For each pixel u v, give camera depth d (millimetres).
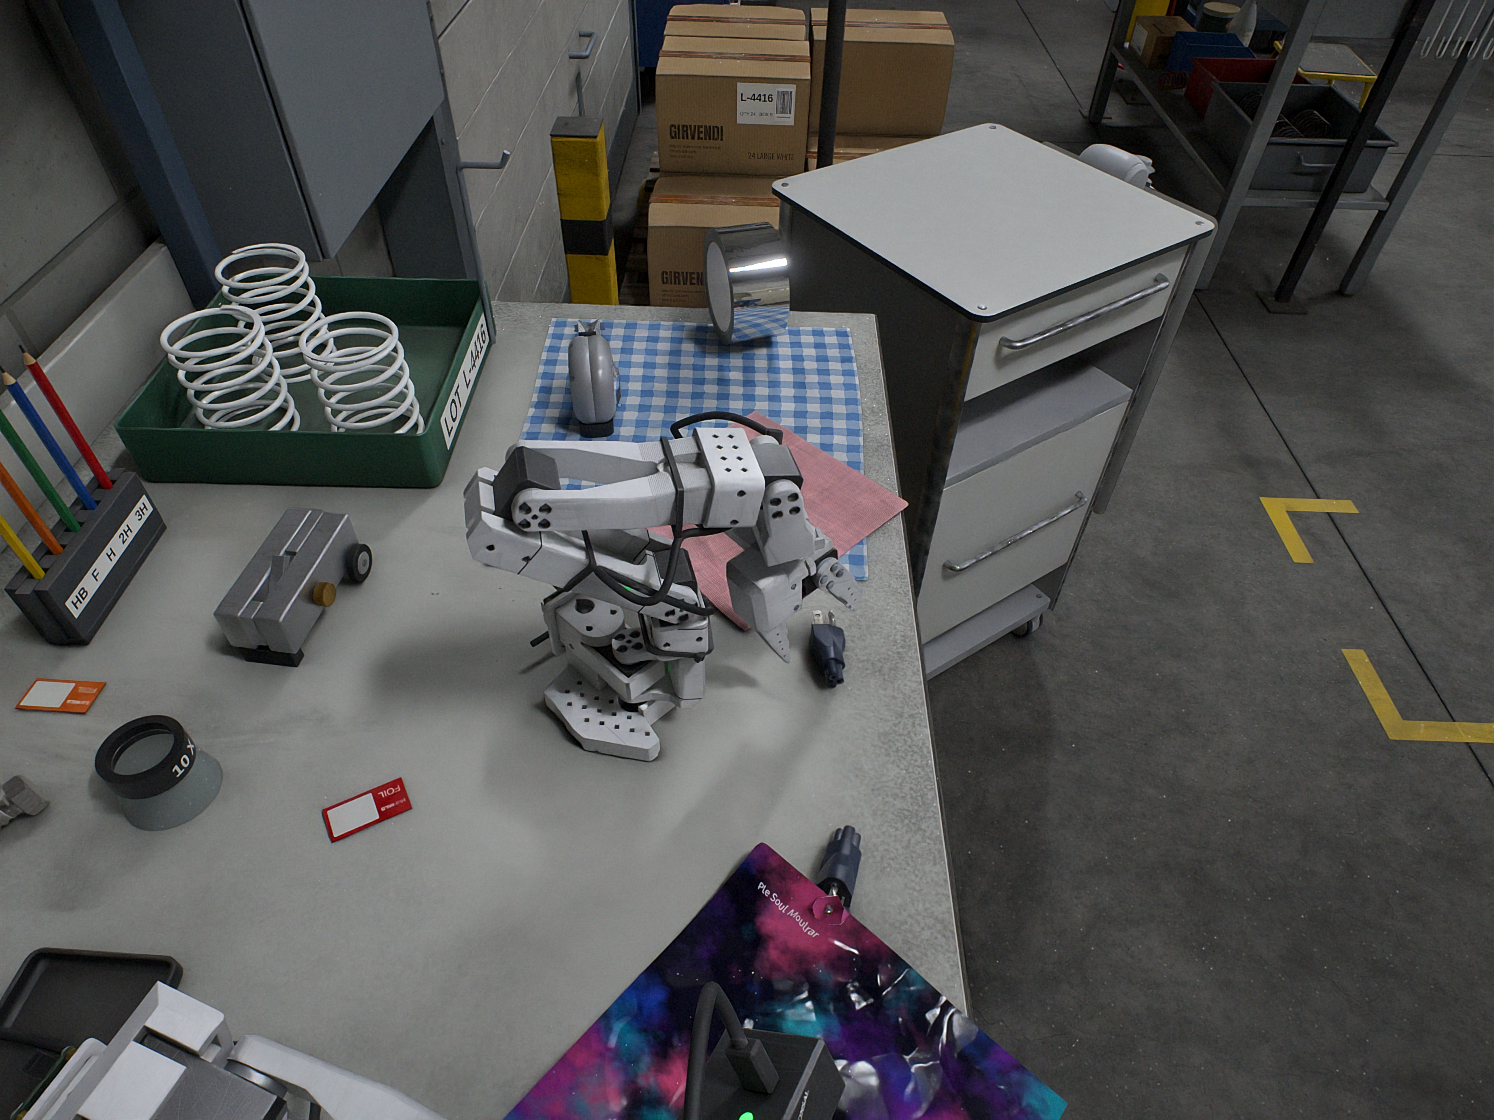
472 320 897
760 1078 298
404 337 973
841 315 1031
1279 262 3049
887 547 776
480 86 1692
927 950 542
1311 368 2615
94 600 687
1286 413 2462
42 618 656
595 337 849
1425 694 1820
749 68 2404
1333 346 2698
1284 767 1695
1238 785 1667
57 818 587
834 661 664
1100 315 1215
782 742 639
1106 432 1497
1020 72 4274
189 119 937
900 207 1277
